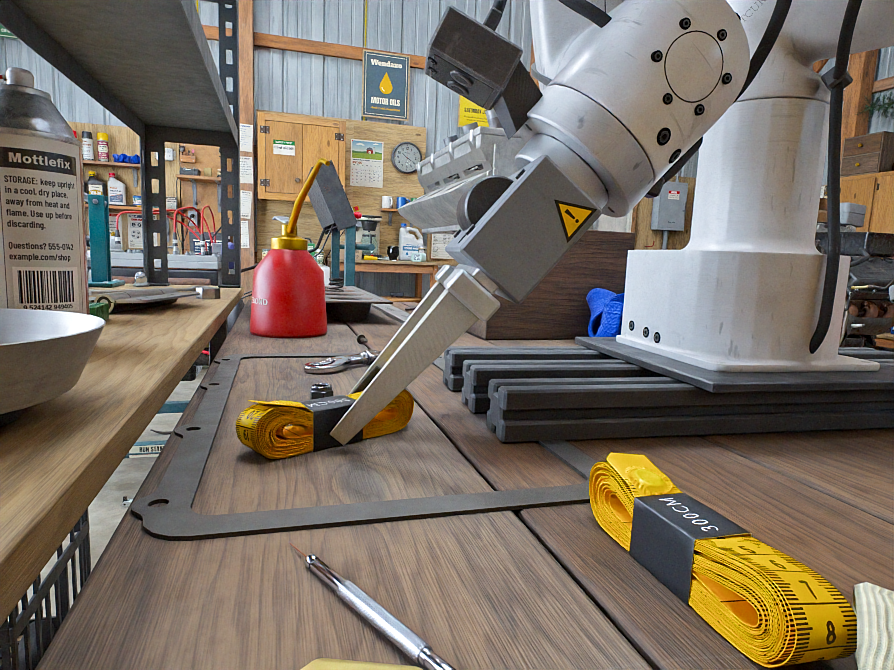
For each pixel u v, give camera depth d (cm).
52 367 23.5
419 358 27.8
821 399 35.9
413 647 14.2
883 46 35.6
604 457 30.0
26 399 23.0
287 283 64.5
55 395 24.7
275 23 432.0
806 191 37.6
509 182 28.4
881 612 13.9
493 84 27.9
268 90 437.2
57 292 39.3
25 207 37.4
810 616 13.8
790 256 35.8
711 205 39.9
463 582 18.0
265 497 23.5
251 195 427.9
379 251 473.9
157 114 98.4
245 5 408.8
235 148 112.1
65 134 39.3
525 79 28.7
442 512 22.4
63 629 15.1
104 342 46.2
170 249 428.8
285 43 432.4
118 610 15.9
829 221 35.6
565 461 28.8
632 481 20.3
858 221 328.7
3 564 14.7
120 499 216.1
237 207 113.8
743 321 36.9
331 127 423.7
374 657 14.5
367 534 20.8
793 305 36.2
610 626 16.1
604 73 27.2
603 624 16.2
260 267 65.5
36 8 55.1
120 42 63.5
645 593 17.8
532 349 45.8
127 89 83.0
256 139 435.1
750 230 38.1
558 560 20.1
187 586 17.2
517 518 22.6
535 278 27.0
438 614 16.3
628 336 46.0
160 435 289.8
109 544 19.4
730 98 28.5
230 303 84.7
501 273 26.8
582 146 27.1
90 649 14.3
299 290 65.1
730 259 37.0
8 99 37.2
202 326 57.6
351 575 18.1
